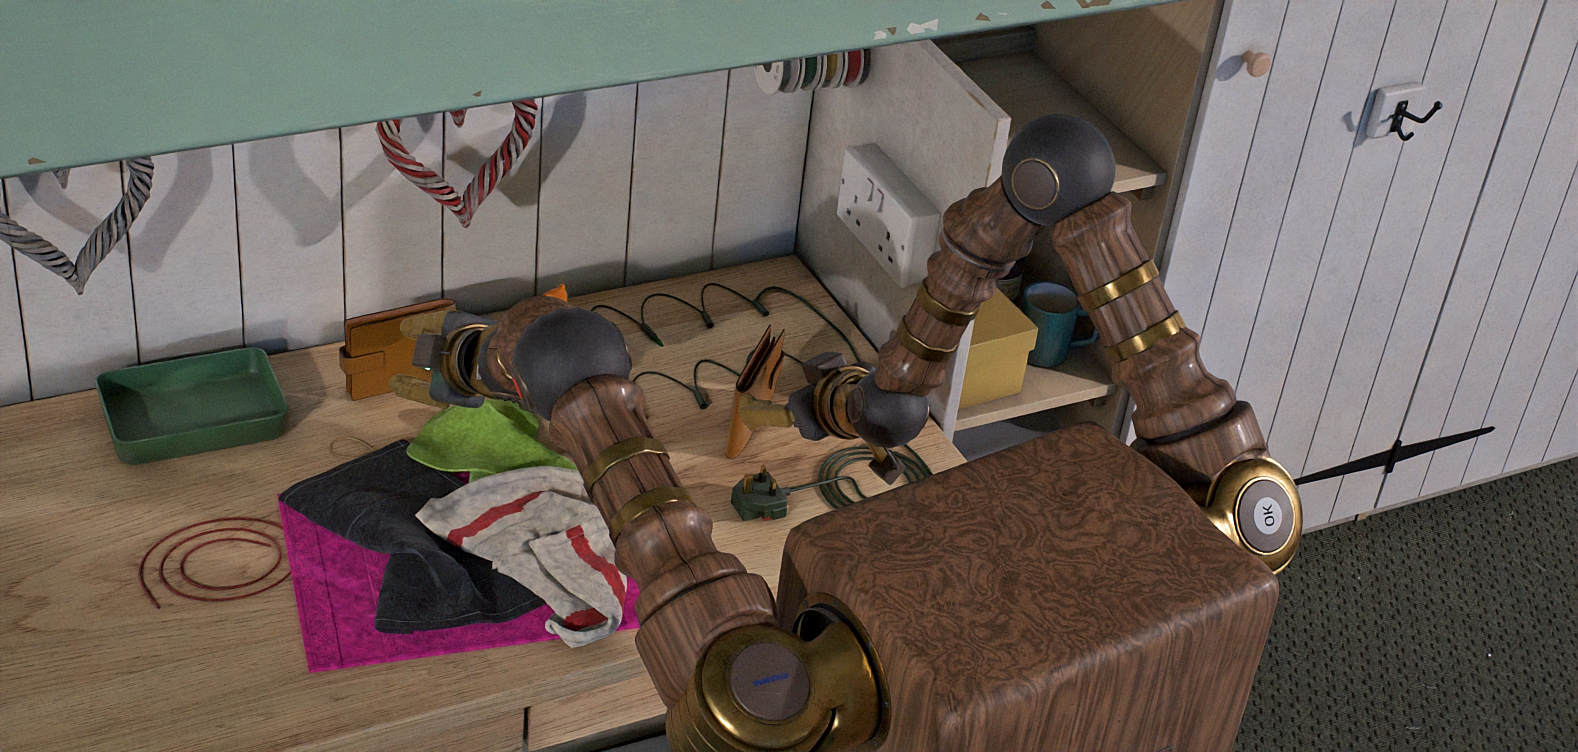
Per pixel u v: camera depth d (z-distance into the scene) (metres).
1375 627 3.283
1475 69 2.940
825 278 2.519
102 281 2.168
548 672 1.972
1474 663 3.243
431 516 2.080
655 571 1.624
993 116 2.118
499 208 2.340
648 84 2.335
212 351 2.277
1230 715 1.748
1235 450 1.793
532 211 2.362
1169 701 1.675
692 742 1.580
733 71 2.377
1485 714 3.157
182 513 2.088
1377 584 3.363
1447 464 3.472
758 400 2.169
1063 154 1.783
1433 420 3.382
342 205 2.249
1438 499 3.550
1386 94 2.858
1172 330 1.806
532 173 2.333
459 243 2.342
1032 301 3.047
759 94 2.412
